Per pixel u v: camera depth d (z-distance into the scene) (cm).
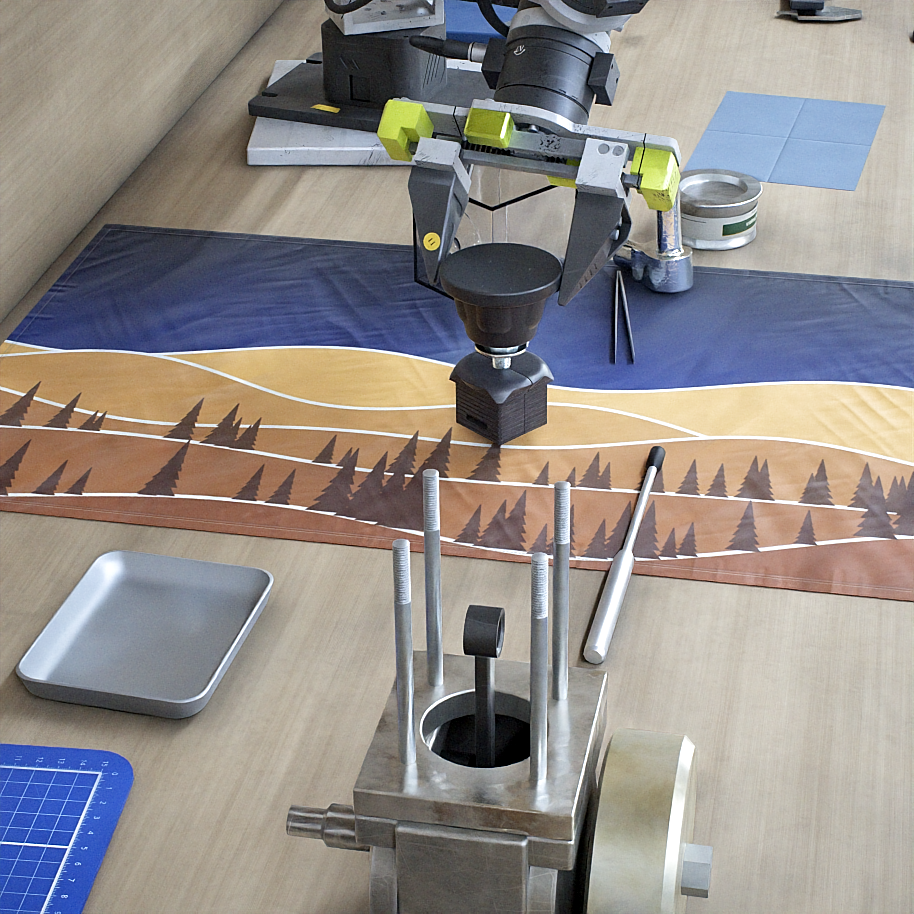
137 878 86.7
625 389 123.1
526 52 113.5
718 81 168.6
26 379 125.4
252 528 110.3
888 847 87.7
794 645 100.5
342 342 129.0
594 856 74.1
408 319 131.7
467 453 116.8
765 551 107.6
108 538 109.8
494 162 114.5
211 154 156.6
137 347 128.8
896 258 138.6
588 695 78.6
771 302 133.0
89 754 93.5
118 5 147.5
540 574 69.9
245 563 107.5
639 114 162.5
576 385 123.6
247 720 96.0
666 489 113.1
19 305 134.5
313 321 131.6
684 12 184.0
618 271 135.9
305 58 175.0
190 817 90.1
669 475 114.4
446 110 114.9
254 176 152.7
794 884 85.8
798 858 87.2
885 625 101.8
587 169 111.5
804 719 95.4
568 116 112.9
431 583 76.8
